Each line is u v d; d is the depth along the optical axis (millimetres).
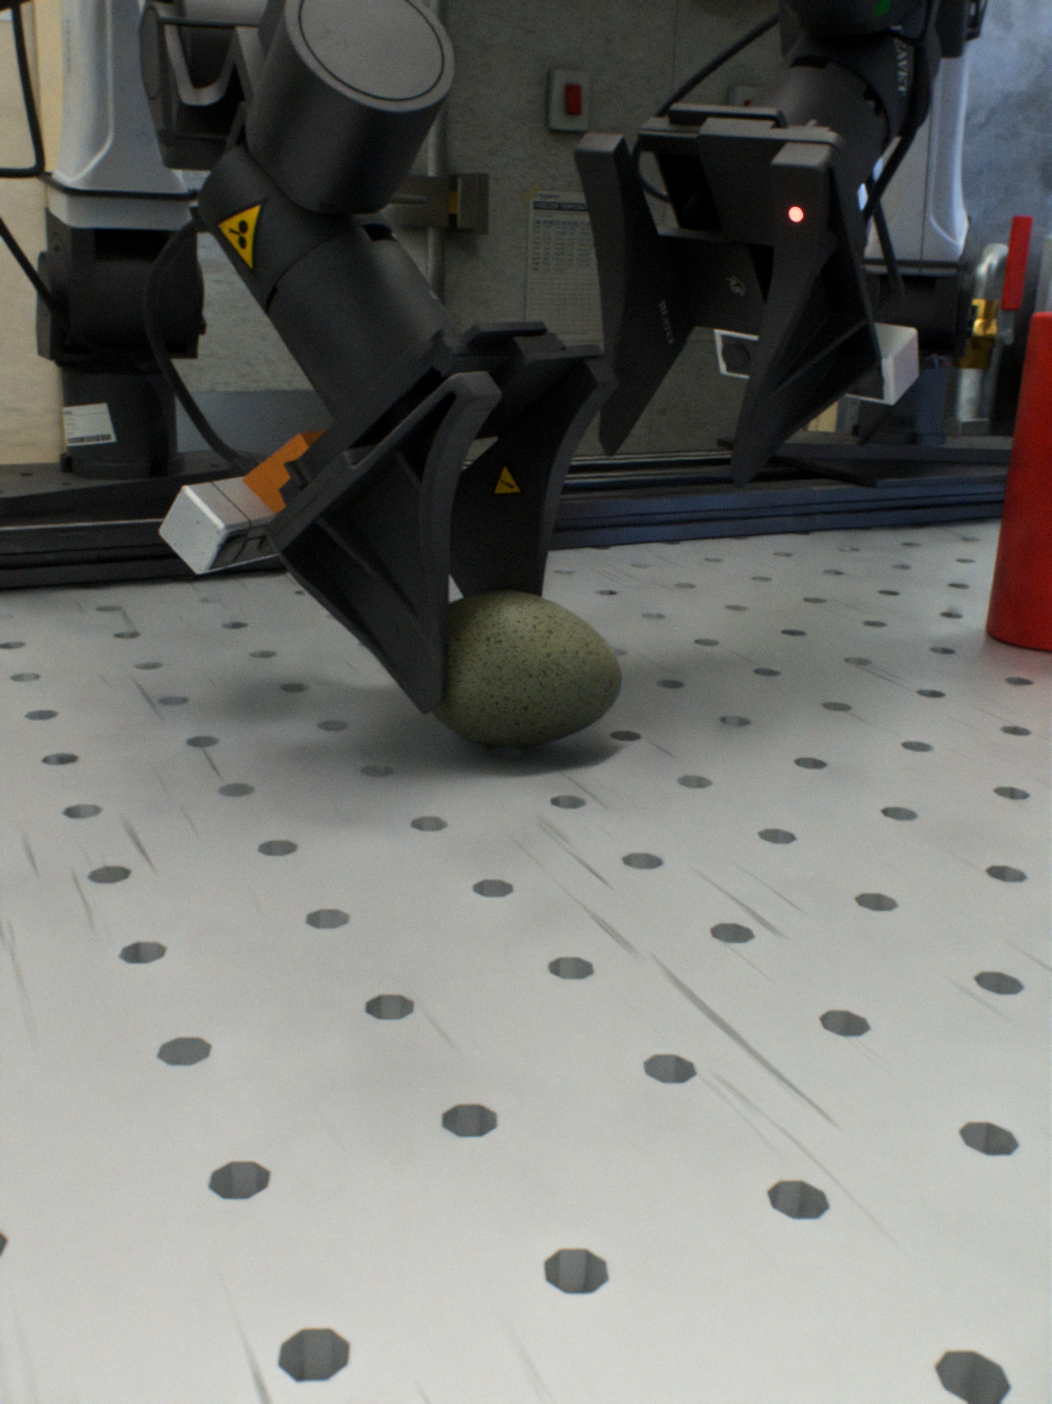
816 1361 242
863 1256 268
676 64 2861
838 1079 324
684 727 554
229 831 444
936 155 889
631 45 2805
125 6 672
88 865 418
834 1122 308
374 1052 328
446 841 443
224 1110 305
